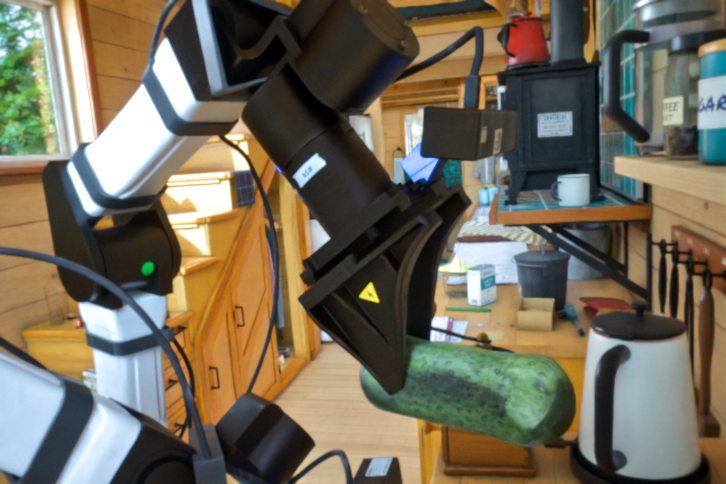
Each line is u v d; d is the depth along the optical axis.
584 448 0.831
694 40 0.595
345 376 3.721
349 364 3.926
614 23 1.811
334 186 0.369
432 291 0.419
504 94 1.800
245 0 0.383
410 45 0.352
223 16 0.382
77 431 0.353
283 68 0.373
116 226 0.547
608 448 0.729
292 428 0.460
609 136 1.974
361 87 0.350
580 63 1.711
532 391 0.334
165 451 0.386
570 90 1.745
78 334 2.373
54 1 2.802
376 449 2.784
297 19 0.364
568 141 1.770
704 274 0.980
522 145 1.798
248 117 0.386
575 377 1.464
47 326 2.477
